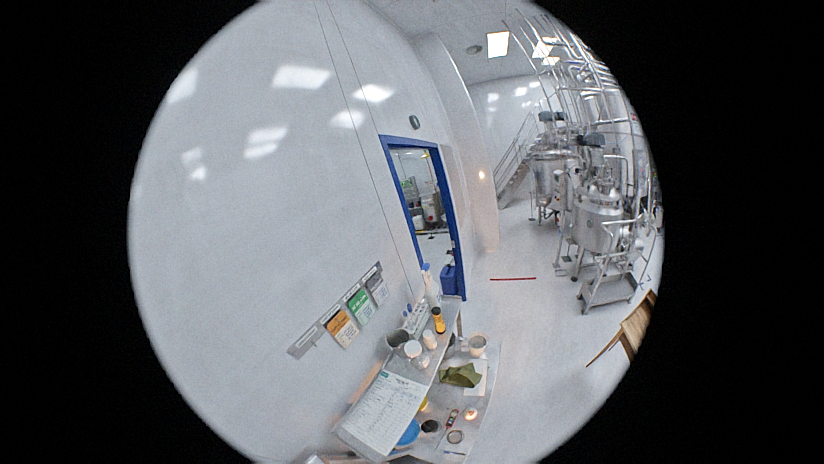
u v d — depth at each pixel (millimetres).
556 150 1772
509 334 1338
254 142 247
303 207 373
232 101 163
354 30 476
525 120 3380
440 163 1486
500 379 923
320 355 350
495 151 4580
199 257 151
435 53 1641
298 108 333
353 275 499
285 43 205
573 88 541
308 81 339
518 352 1083
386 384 418
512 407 589
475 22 891
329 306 410
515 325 1398
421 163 4764
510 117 3680
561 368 607
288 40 207
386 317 615
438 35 1429
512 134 3950
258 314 244
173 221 97
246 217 249
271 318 268
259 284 261
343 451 233
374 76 649
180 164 95
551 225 2761
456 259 1896
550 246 2231
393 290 670
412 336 560
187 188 123
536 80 2332
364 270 541
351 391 398
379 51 710
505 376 925
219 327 157
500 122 3969
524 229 3148
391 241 684
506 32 901
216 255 185
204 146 139
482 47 1666
